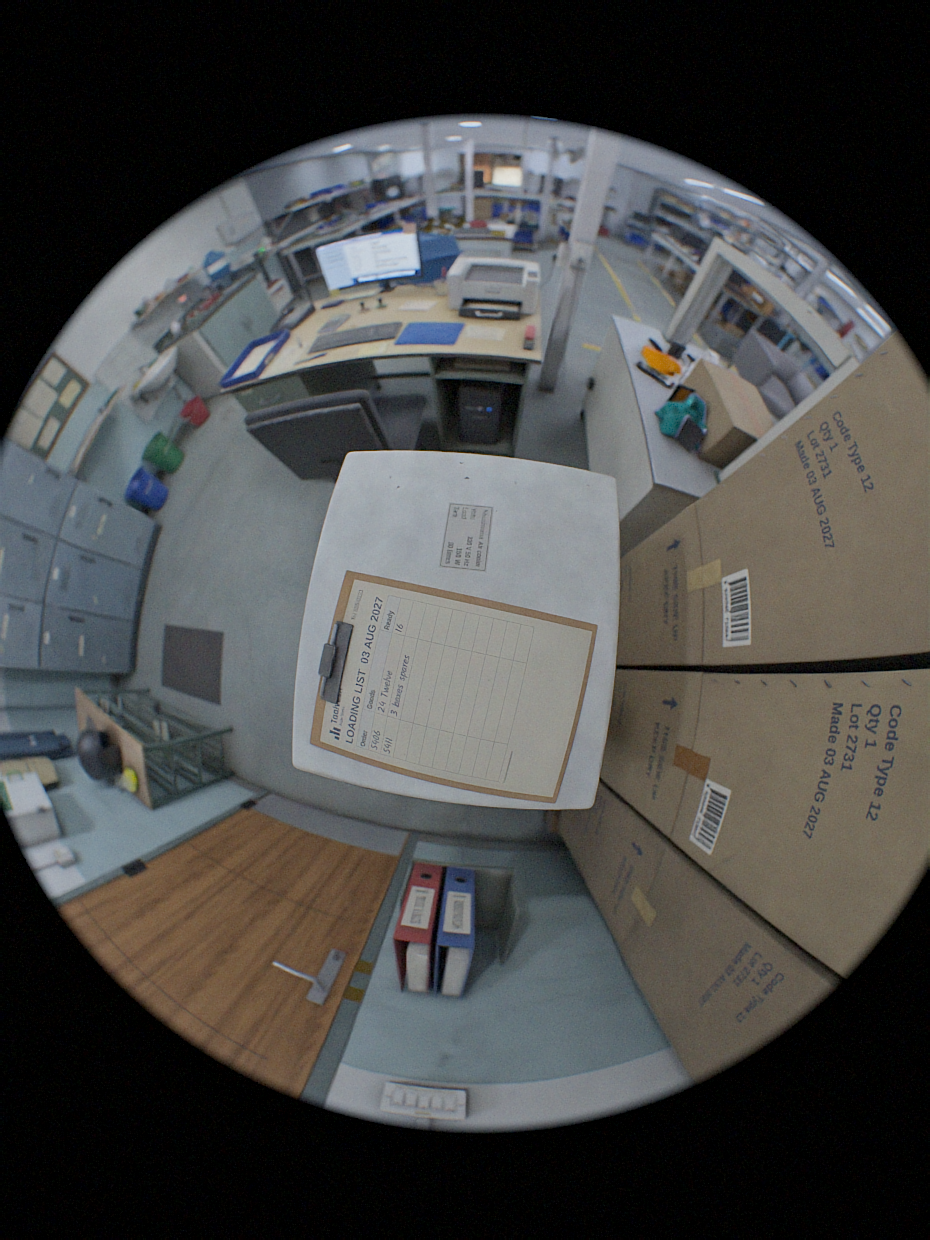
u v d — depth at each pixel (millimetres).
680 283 1973
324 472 960
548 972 470
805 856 154
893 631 115
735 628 425
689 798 455
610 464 1097
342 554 376
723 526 463
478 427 1294
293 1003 218
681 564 621
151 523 1360
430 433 1565
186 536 1491
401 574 373
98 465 823
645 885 472
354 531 380
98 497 789
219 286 922
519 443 1560
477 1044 212
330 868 860
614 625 368
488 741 346
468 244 1125
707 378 595
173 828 635
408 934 412
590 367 1673
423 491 387
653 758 628
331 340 781
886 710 112
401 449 1050
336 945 484
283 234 983
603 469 1181
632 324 844
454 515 383
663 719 627
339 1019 219
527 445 1559
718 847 326
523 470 393
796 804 211
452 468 392
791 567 295
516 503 386
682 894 348
